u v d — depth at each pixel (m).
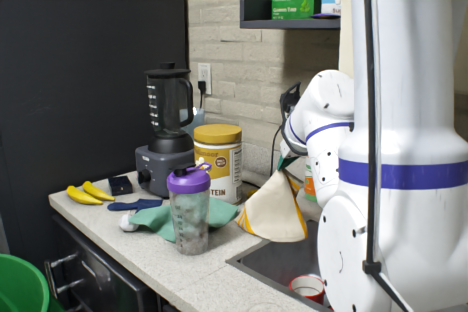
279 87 1.254
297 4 0.985
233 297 0.716
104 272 0.926
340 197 0.450
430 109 0.389
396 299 0.362
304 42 1.148
